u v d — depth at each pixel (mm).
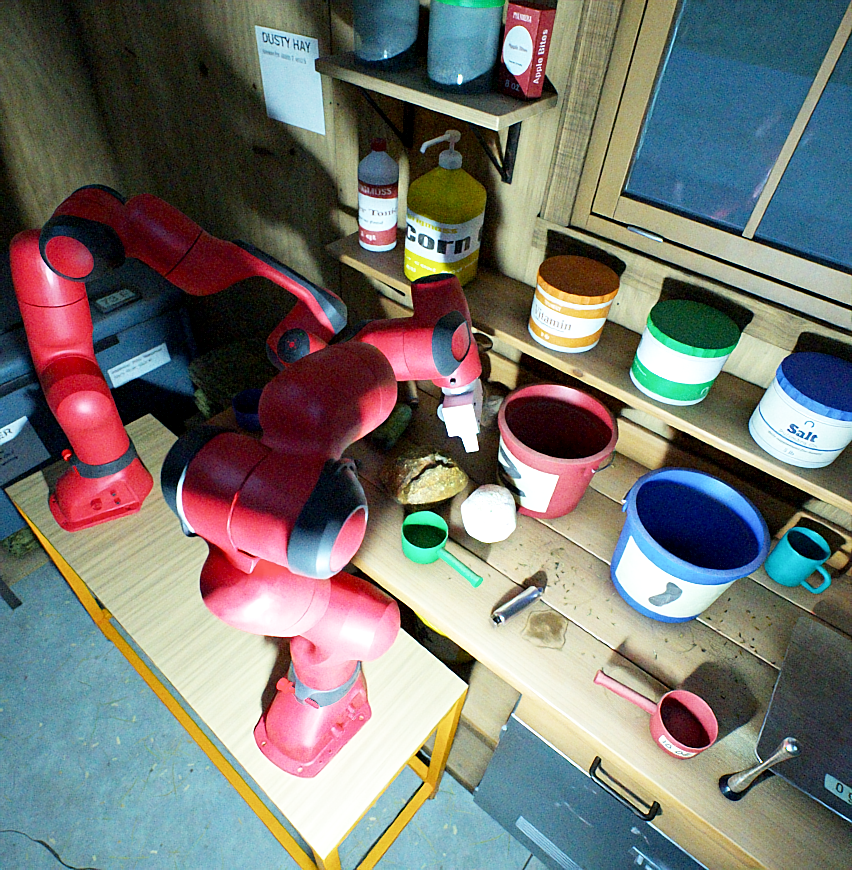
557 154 1127
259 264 1083
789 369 961
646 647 1072
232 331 2349
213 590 608
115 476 1337
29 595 2039
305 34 1368
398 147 1372
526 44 984
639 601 1099
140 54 1786
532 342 1191
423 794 1569
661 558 977
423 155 1340
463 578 1148
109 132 2134
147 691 1841
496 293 1313
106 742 1733
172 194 2090
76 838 1567
